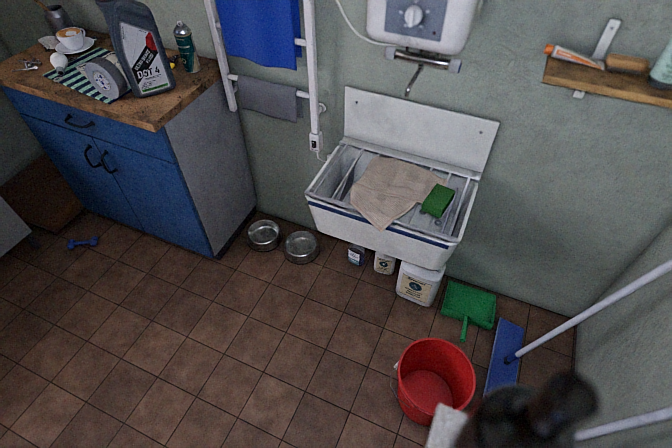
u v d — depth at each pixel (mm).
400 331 1862
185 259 2130
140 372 1745
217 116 1711
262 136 1894
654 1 984
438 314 1917
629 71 1044
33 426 1608
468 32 1002
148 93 1484
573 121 1263
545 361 1768
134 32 1330
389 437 1576
